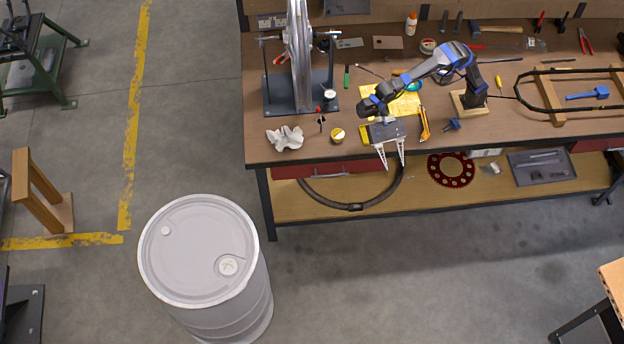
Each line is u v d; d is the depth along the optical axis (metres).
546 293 2.639
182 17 3.623
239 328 2.231
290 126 2.128
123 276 2.695
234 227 2.030
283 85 2.221
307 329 2.568
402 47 2.334
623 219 2.843
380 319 2.590
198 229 2.021
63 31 3.325
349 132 2.114
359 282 2.687
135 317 2.587
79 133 3.144
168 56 3.442
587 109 2.108
